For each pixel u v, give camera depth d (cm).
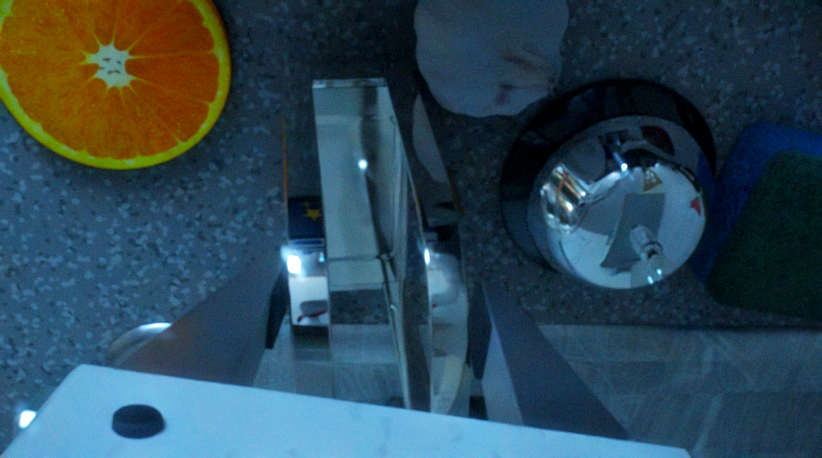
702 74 33.1
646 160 30.5
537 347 20.4
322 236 22.5
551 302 37.7
